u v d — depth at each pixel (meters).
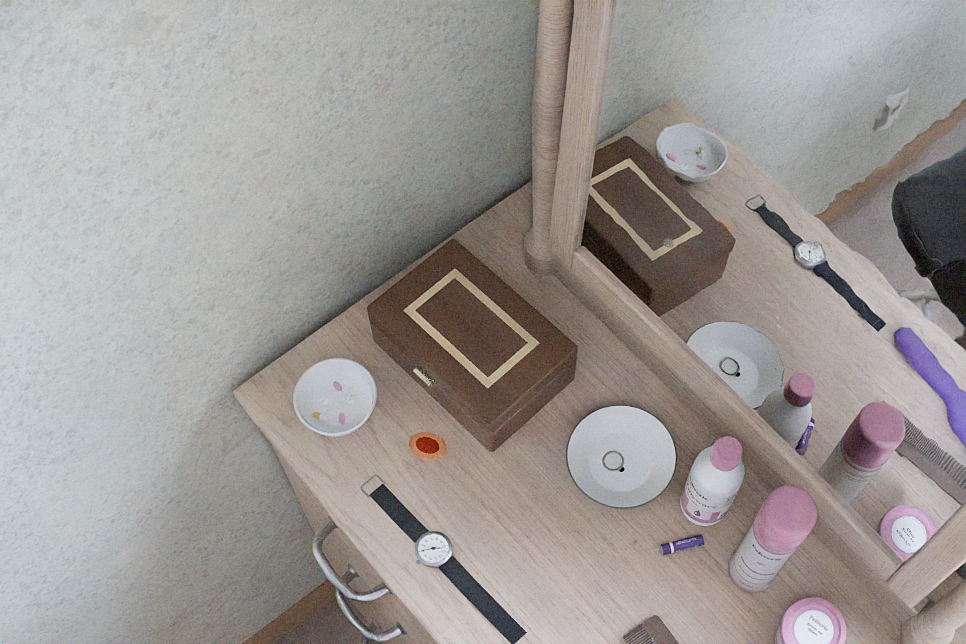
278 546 1.580
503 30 1.058
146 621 1.459
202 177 0.918
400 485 1.097
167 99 0.825
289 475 1.323
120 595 1.352
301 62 0.900
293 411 1.139
